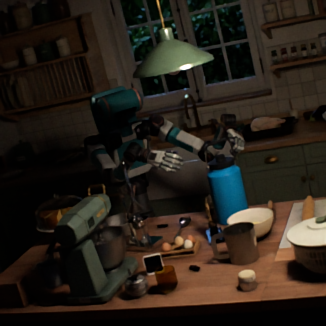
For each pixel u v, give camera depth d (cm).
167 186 446.7
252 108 476.9
